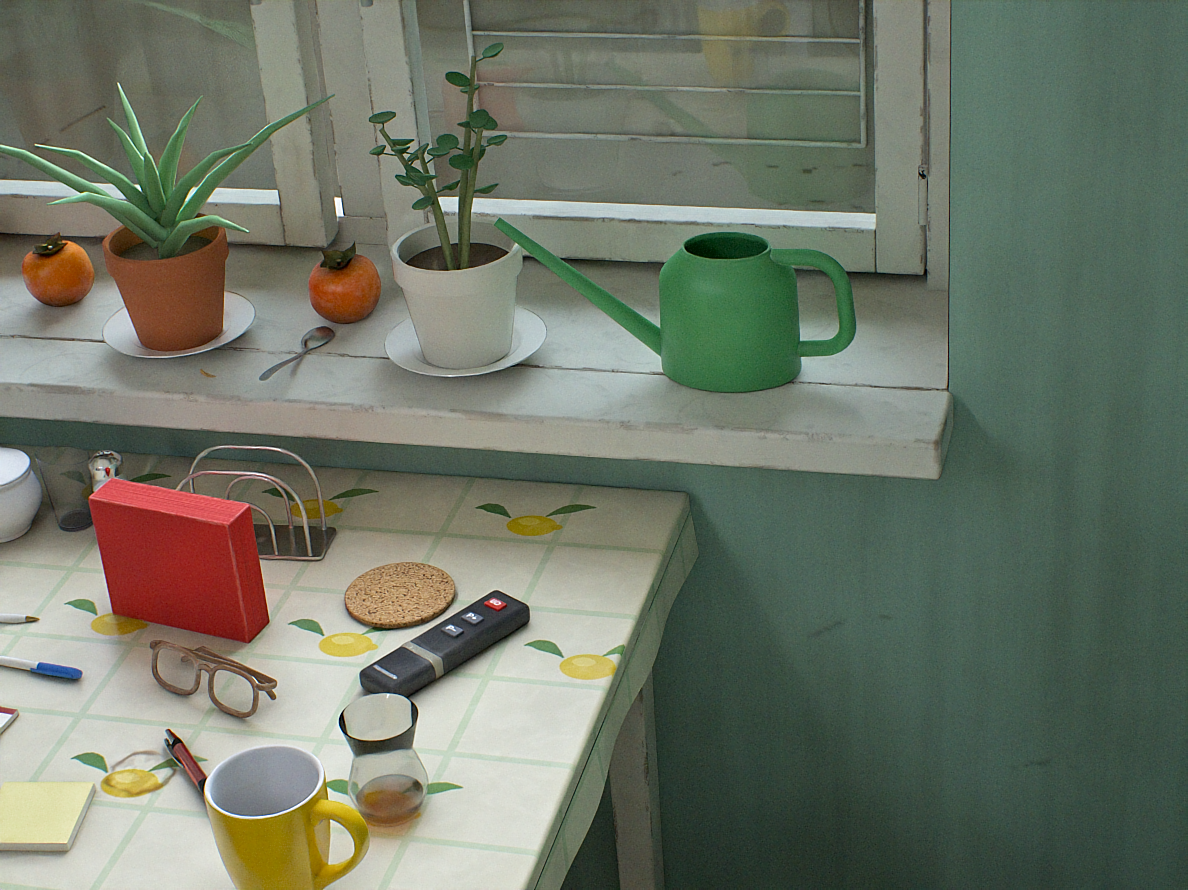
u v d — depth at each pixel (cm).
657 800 234.0
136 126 226.3
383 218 244.4
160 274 219.4
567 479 224.5
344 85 237.6
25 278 235.9
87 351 228.3
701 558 225.3
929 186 221.4
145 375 222.8
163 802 183.8
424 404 213.7
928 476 202.8
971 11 191.0
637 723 225.7
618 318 214.9
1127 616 216.5
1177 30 187.4
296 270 241.5
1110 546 213.1
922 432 202.8
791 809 238.2
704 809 241.1
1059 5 188.8
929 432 202.7
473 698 193.2
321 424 216.3
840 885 241.7
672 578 215.0
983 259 201.9
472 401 213.6
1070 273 200.5
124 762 188.8
